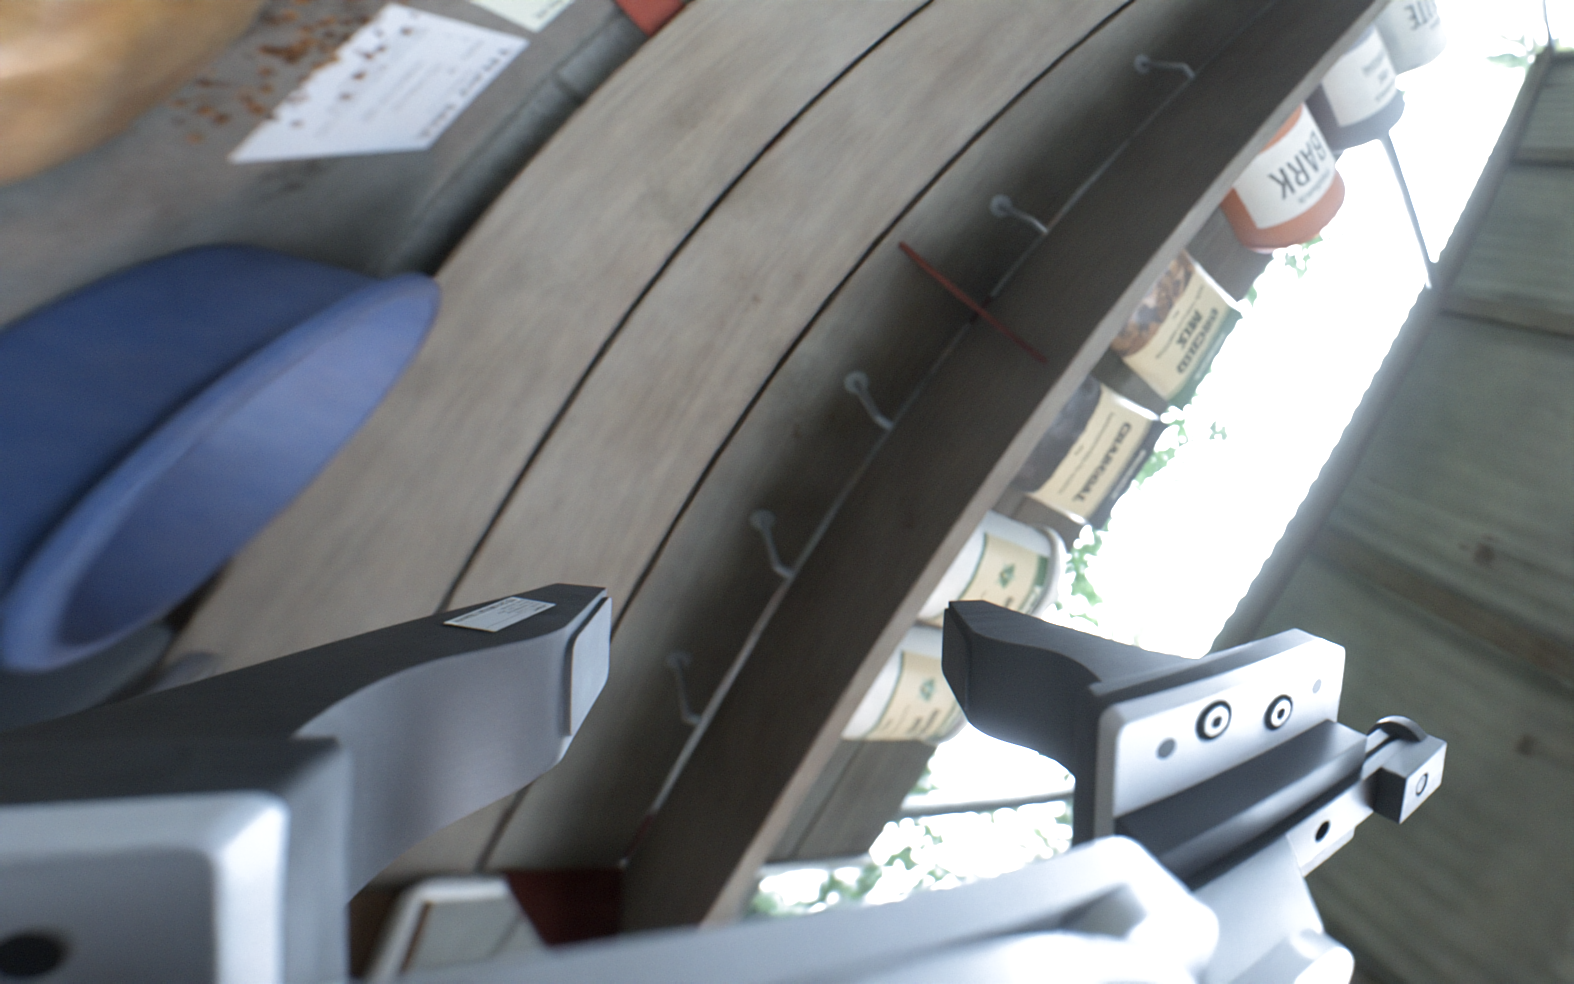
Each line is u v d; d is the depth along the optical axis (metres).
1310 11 0.669
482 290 0.167
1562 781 0.811
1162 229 0.466
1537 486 1.321
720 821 0.216
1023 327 0.464
